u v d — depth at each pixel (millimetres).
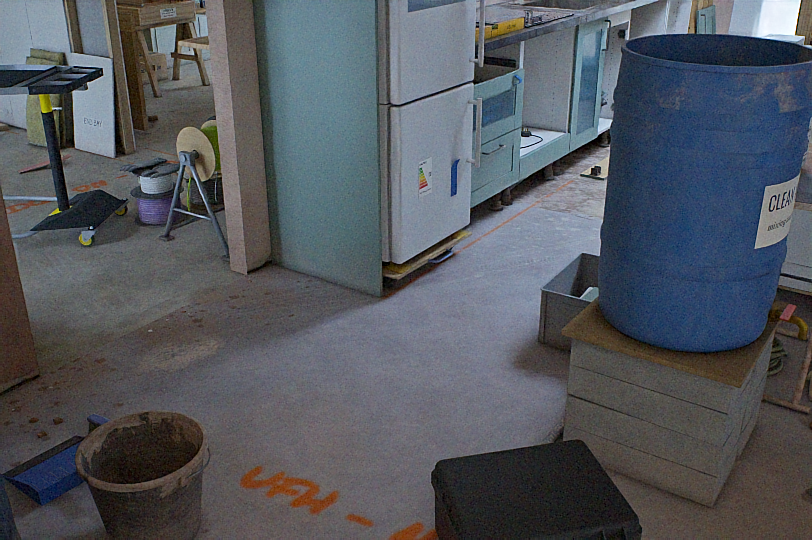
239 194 3484
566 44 4503
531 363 2950
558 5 5045
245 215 3537
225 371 2912
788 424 2607
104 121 5184
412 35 3067
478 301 3392
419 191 3354
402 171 3222
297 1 3153
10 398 2763
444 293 3460
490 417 2652
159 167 4107
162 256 3822
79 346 3075
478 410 2688
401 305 3363
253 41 3342
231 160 3441
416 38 3092
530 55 4646
